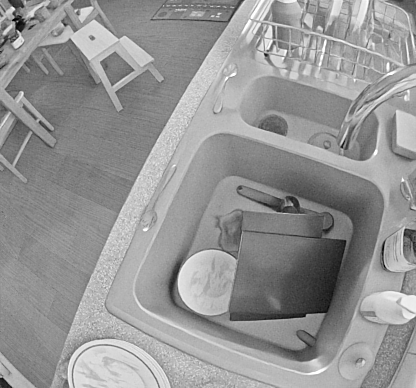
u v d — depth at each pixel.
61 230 1.624
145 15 2.238
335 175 0.551
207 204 0.734
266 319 0.584
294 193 0.699
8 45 1.316
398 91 0.218
